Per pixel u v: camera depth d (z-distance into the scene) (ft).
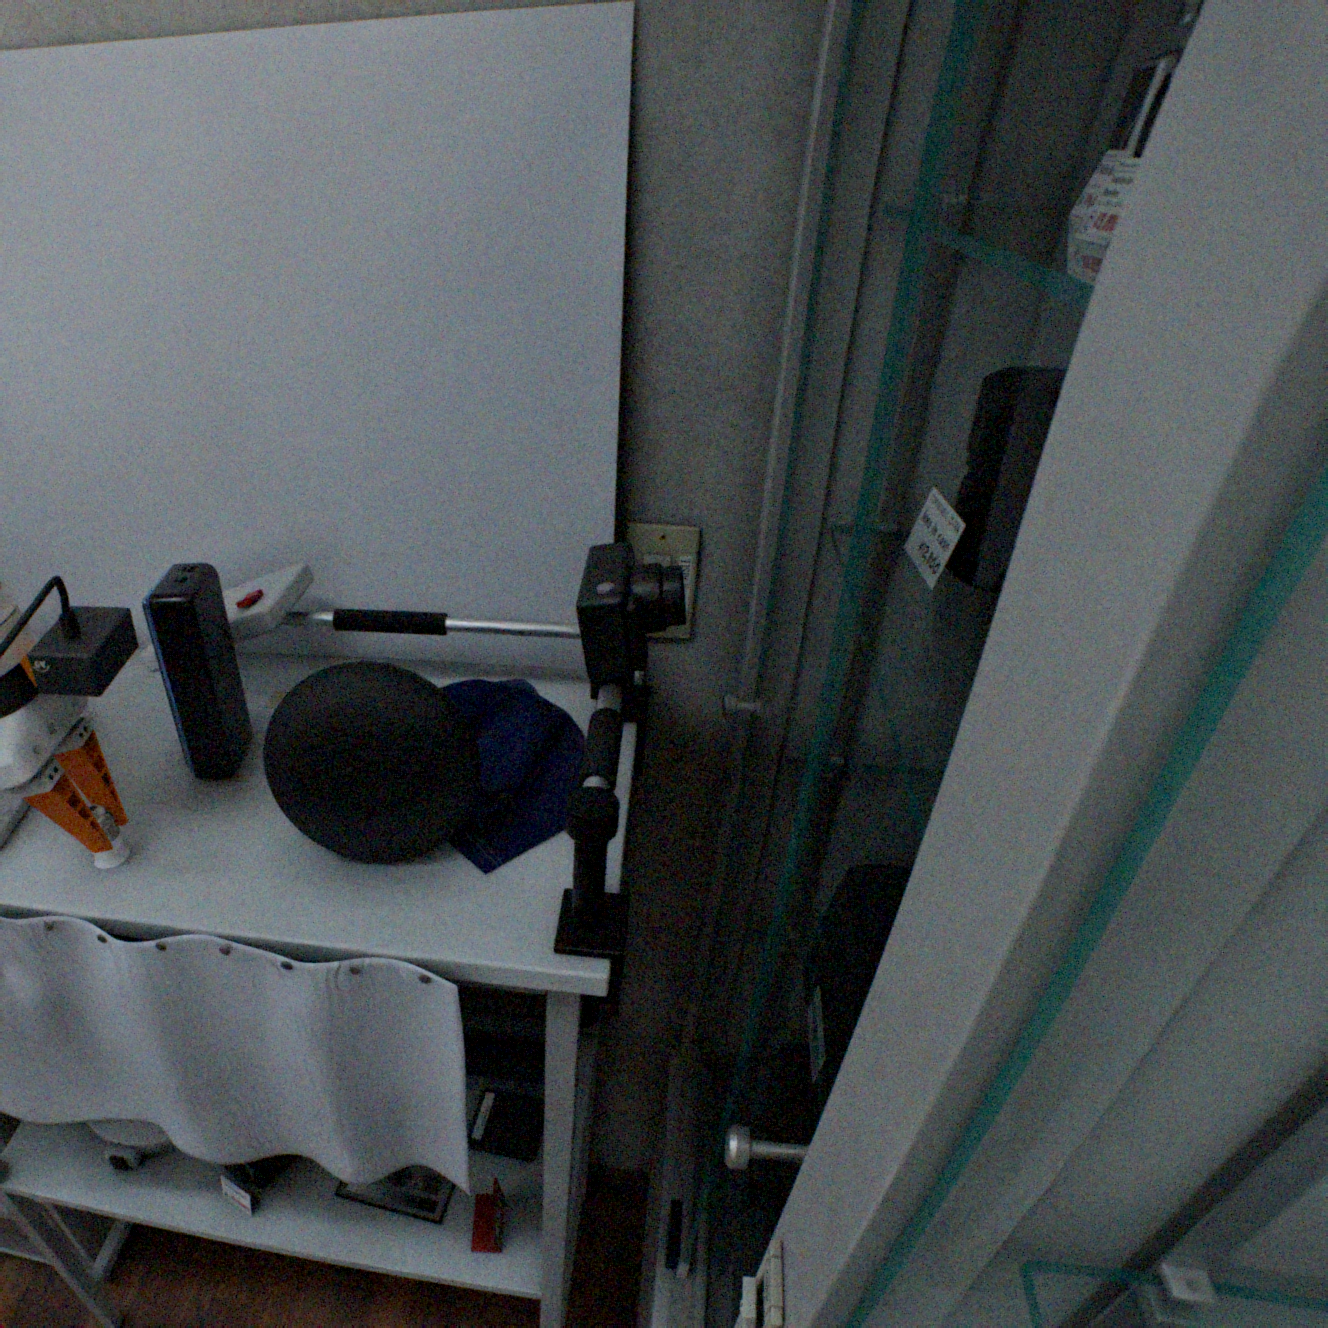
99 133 2.323
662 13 1.981
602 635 2.161
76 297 2.592
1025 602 0.674
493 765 2.500
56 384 2.762
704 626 3.002
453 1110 2.392
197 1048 2.417
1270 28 0.435
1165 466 0.481
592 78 2.064
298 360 2.598
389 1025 2.264
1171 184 0.496
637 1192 5.314
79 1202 3.619
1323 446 0.417
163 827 2.471
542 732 2.545
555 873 2.268
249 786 2.598
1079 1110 0.770
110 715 2.938
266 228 2.396
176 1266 5.039
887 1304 1.066
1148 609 0.492
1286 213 0.402
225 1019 2.366
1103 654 0.543
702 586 2.913
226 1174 3.716
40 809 2.146
